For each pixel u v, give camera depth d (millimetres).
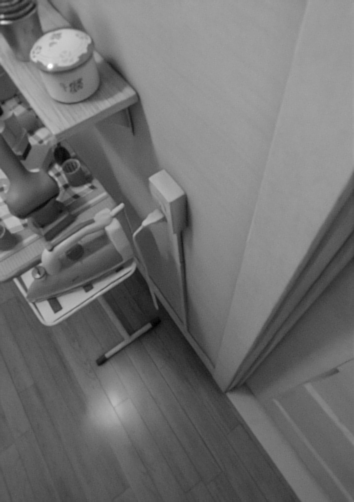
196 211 626
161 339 1620
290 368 896
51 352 1627
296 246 361
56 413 1500
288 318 640
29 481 1390
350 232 369
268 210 371
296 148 282
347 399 730
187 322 1387
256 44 287
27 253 859
